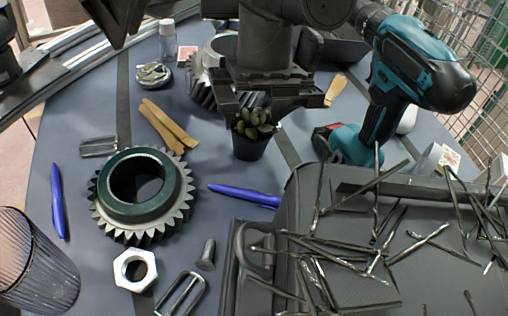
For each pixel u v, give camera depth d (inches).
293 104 12.18
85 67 19.03
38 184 12.80
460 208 6.50
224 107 10.08
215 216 13.31
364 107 20.52
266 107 18.84
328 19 7.48
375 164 6.14
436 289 4.85
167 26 18.76
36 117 59.58
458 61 8.59
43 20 95.51
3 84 14.67
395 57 9.98
